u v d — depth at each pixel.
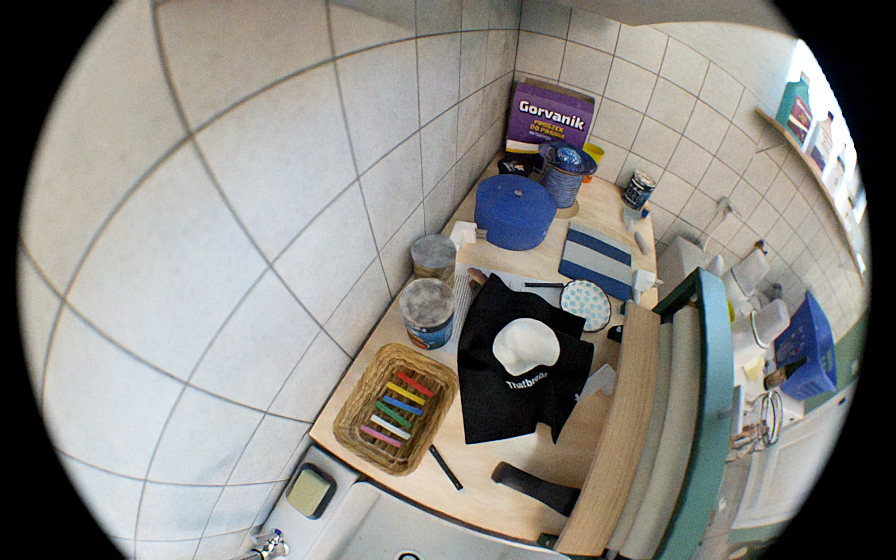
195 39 0.066
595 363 0.469
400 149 0.362
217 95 0.110
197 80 0.088
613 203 0.761
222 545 0.160
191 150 0.112
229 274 0.185
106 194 0.058
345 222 0.319
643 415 0.274
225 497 0.196
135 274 0.096
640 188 0.682
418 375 0.456
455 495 0.339
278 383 0.289
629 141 0.680
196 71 0.083
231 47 0.095
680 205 0.717
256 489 0.267
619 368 0.322
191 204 0.129
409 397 0.423
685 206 0.705
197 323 0.161
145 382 0.106
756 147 0.357
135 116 0.058
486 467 0.367
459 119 0.499
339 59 0.190
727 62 0.256
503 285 0.547
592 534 0.185
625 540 0.161
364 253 0.389
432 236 0.512
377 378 0.425
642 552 0.116
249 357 0.232
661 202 0.761
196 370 0.164
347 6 0.153
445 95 0.404
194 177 0.124
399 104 0.309
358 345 0.480
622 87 0.560
